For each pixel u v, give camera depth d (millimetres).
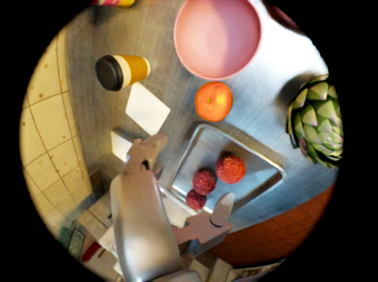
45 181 487
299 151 243
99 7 285
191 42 224
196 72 218
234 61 213
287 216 1415
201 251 112
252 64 216
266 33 184
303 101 128
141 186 104
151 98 351
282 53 187
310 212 1241
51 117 385
